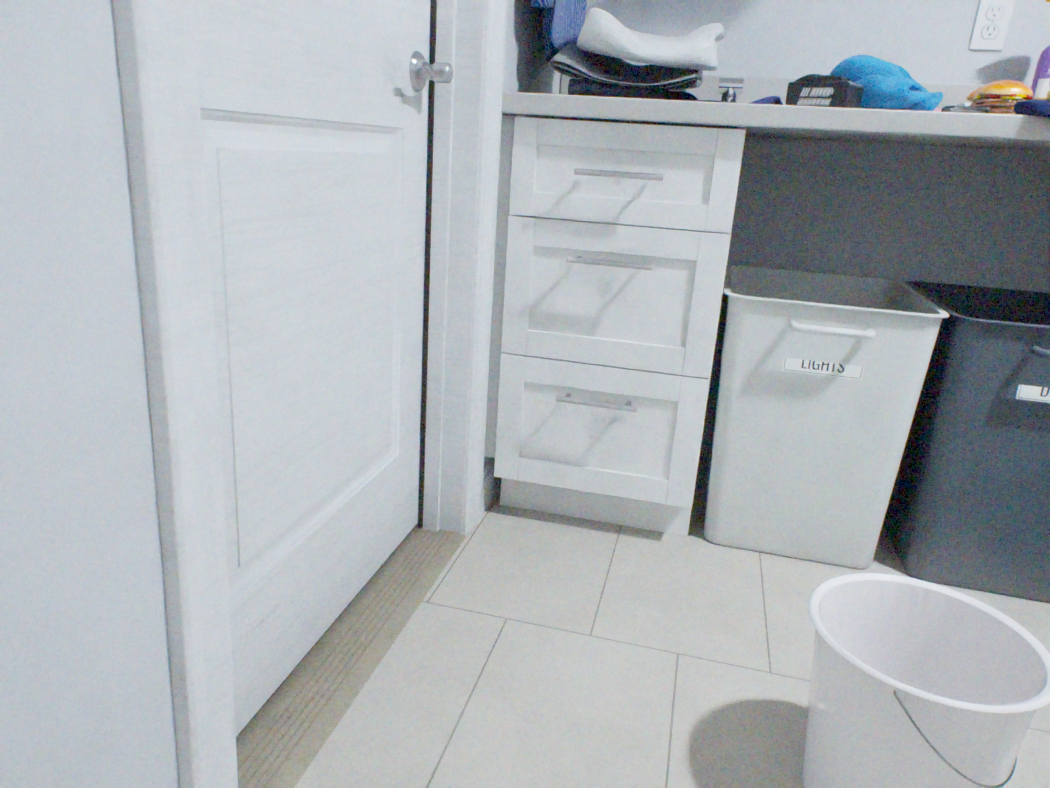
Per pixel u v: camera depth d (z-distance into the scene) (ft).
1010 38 5.863
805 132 4.963
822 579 5.261
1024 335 4.695
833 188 6.424
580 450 5.498
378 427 4.611
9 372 1.726
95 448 2.000
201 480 2.391
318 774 3.398
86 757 2.129
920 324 4.814
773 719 3.916
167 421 2.179
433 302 5.035
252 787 3.291
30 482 1.820
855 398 5.050
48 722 1.979
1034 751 3.841
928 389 5.281
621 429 5.380
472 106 4.668
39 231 1.753
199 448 2.360
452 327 5.093
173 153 2.072
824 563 5.474
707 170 4.781
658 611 4.761
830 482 5.265
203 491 2.412
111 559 2.112
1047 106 4.130
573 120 4.867
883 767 3.044
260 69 3.004
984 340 4.756
